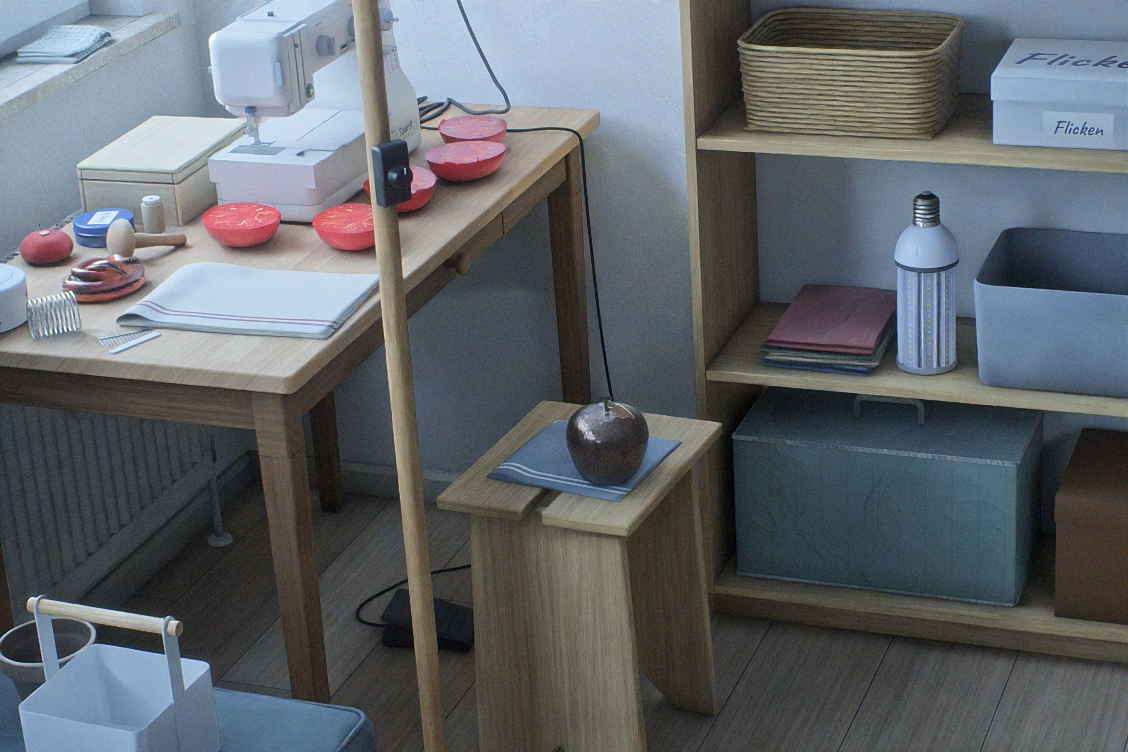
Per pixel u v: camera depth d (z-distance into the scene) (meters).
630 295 3.914
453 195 3.423
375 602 3.867
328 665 3.687
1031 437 3.576
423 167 3.552
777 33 3.554
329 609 3.854
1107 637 3.492
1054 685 3.503
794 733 3.425
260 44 3.246
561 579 3.187
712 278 3.551
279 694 3.614
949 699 3.485
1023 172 3.567
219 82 3.292
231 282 3.129
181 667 2.556
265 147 3.381
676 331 3.910
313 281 3.113
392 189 2.636
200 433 3.949
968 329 3.640
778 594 3.662
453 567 3.964
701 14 3.391
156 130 3.516
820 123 3.384
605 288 3.925
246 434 4.299
